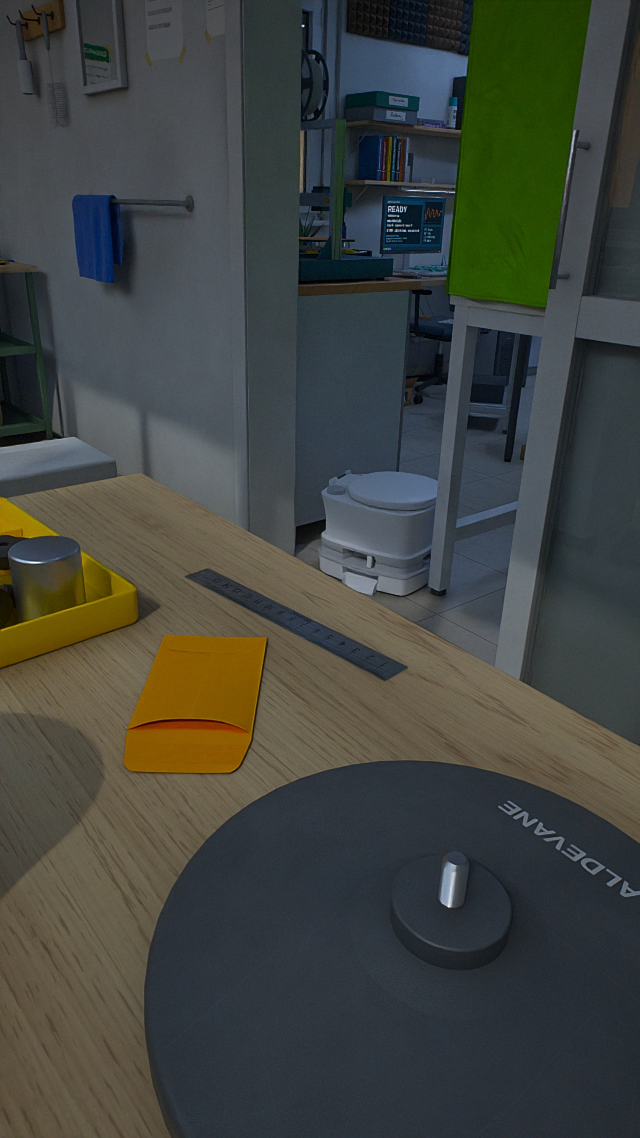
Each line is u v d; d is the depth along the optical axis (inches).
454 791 11.97
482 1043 8.20
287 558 21.22
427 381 196.44
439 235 199.94
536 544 62.29
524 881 10.17
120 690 15.27
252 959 9.17
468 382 86.47
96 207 103.77
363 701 15.12
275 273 89.54
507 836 11.00
